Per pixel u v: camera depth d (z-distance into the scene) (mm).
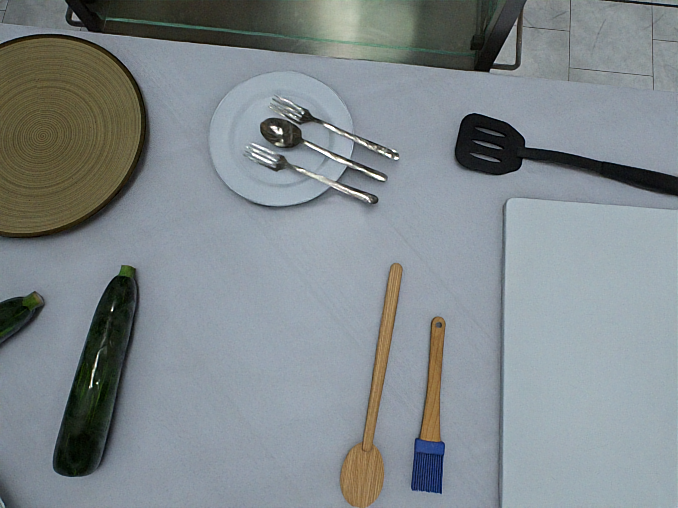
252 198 622
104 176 637
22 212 627
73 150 647
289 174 638
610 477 555
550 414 569
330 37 751
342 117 645
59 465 528
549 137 655
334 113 647
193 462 574
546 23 1730
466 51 744
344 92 671
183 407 586
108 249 628
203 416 584
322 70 678
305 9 761
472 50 744
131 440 579
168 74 679
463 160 636
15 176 640
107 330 562
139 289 616
